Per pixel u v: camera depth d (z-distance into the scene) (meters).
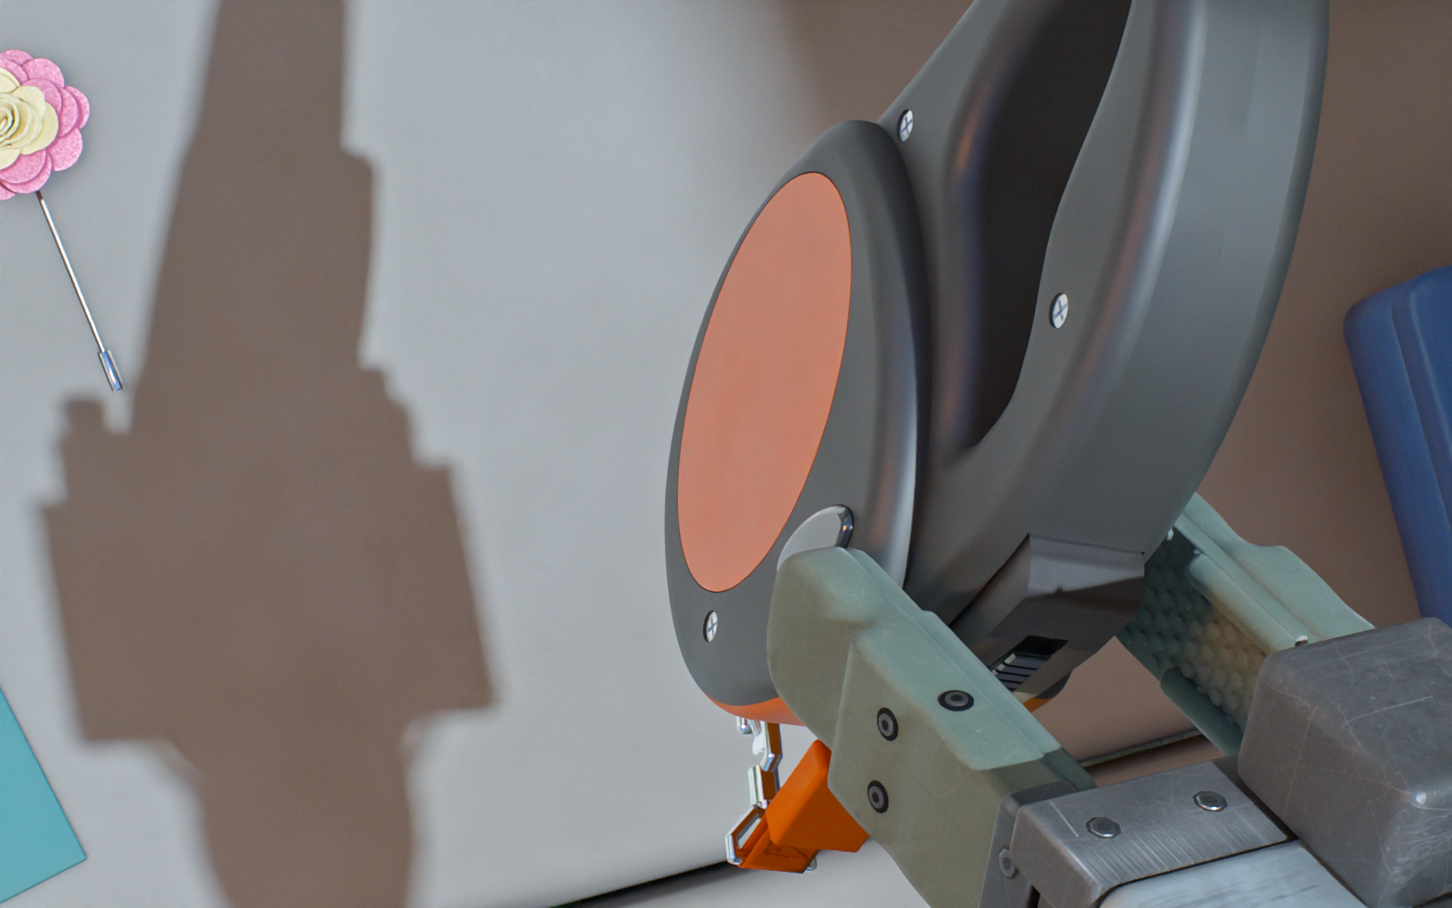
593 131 0.879
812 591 0.542
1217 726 0.559
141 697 0.875
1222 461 0.876
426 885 0.873
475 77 0.880
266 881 0.873
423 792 0.874
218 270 0.878
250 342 0.878
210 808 0.874
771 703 0.585
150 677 0.875
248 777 0.874
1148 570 0.574
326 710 0.875
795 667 0.551
